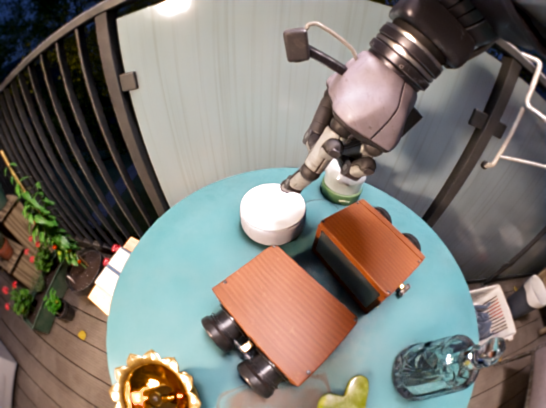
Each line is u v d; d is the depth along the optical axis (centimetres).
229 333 18.0
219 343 17.0
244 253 29.5
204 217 33.4
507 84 24.8
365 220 26.6
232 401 16.8
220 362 19.6
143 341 19.5
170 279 25.6
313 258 29.8
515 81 23.4
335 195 36.3
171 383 14.3
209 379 18.1
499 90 27.1
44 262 64.7
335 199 36.9
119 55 29.0
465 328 22.4
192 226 31.9
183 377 13.2
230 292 19.1
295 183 20.1
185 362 19.0
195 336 21.2
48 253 68.3
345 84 13.8
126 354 17.9
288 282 20.3
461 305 24.9
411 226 35.4
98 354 62.0
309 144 18.7
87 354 59.9
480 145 37.8
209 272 27.0
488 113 32.3
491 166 39.6
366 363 20.4
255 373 15.3
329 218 26.4
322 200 38.0
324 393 18.1
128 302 22.4
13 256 54.3
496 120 31.9
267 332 16.9
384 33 10.8
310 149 18.3
